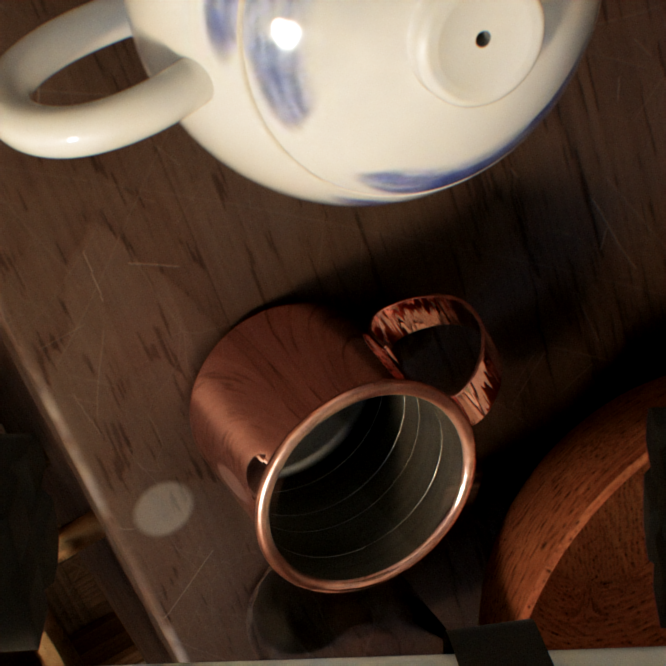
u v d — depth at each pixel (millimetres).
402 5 267
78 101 332
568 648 456
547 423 432
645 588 465
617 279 416
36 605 184
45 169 337
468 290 398
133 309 363
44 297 353
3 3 314
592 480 379
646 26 378
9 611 181
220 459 369
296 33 270
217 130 291
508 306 406
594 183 397
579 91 381
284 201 364
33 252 346
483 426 424
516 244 397
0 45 319
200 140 300
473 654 139
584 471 382
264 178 300
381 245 381
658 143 398
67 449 378
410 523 379
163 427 383
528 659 137
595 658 139
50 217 343
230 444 363
